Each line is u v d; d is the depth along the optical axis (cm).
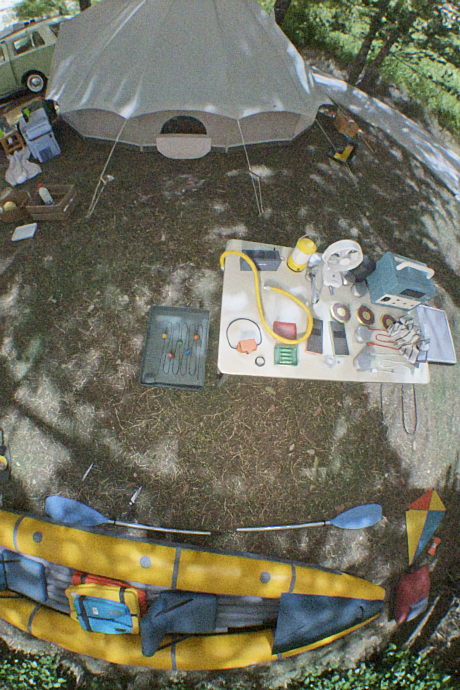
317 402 153.7
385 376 88.1
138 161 213.6
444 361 172.3
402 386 163.1
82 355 146.6
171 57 142.9
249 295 92.4
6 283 156.0
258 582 93.0
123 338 153.3
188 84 160.3
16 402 130.8
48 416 131.6
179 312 162.2
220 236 188.0
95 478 124.3
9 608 65.3
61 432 129.7
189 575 92.0
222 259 98.5
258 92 176.4
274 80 175.1
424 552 121.9
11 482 114.0
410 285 81.1
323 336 90.4
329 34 454.7
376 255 204.2
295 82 185.2
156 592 99.9
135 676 72.7
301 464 140.0
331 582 93.9
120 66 147.8
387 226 222.9
